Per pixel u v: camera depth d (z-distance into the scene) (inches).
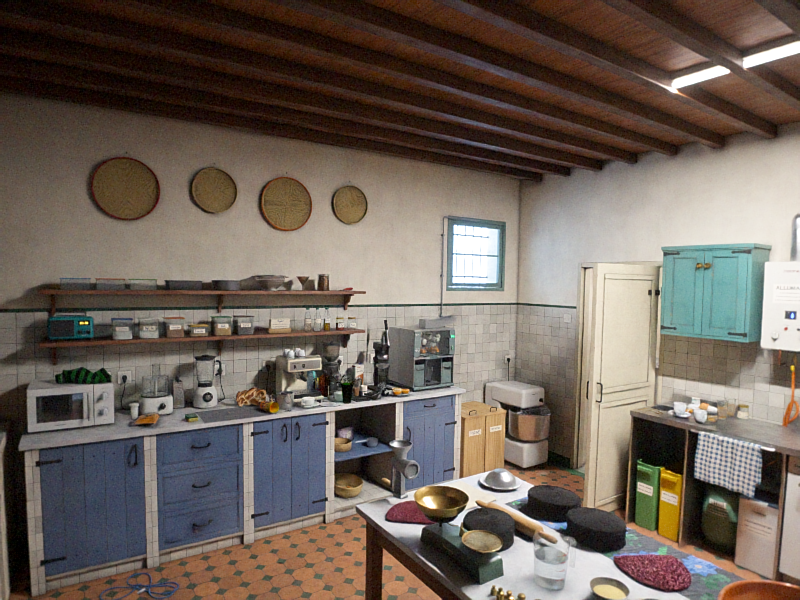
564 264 198.17
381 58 99.03
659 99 119.90
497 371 215.53
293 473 142.00
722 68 97.03
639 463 148.56
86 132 130.19
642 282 159.84
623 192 176.07
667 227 162.88
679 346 159.92
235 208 152.52
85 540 114.37
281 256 161.21
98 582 115.58
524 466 191.07
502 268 213.98
